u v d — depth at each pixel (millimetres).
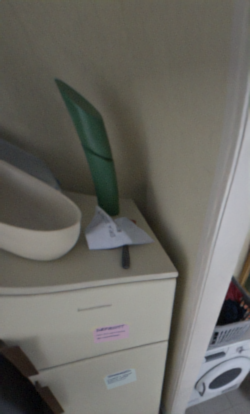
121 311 813
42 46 821
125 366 1076
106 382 1100
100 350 913
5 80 828
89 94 862
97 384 1078
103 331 843
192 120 662
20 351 684
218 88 561
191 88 640
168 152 818
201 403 2107
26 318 654
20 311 632
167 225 979
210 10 554
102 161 776
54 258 665
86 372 972
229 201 625
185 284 975
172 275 802
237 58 487
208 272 798
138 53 820
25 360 717
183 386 1437
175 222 910
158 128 835
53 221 719
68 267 678
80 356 882
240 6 475
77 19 823
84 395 1094
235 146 532
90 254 738
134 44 826
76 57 837
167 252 1049
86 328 793
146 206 1131
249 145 536
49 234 579
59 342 778
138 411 1532
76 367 918
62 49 828
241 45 479
